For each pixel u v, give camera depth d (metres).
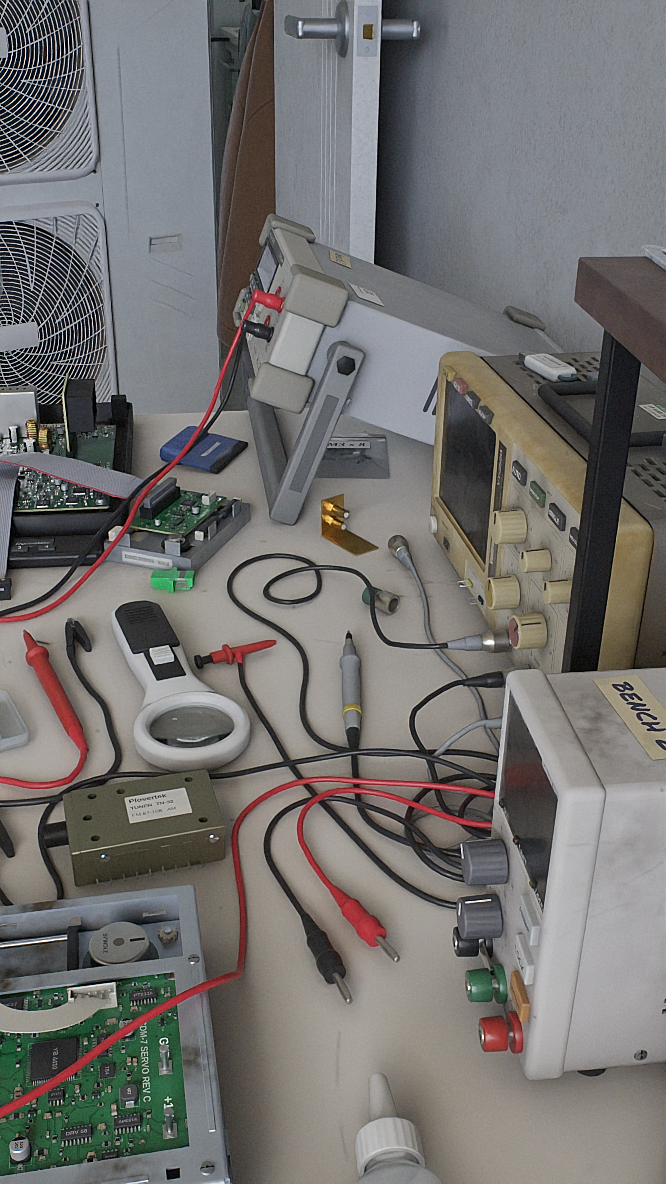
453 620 0.773
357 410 0.890
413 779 0.620
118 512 0.850
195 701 0.663
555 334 1.184
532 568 0.622
